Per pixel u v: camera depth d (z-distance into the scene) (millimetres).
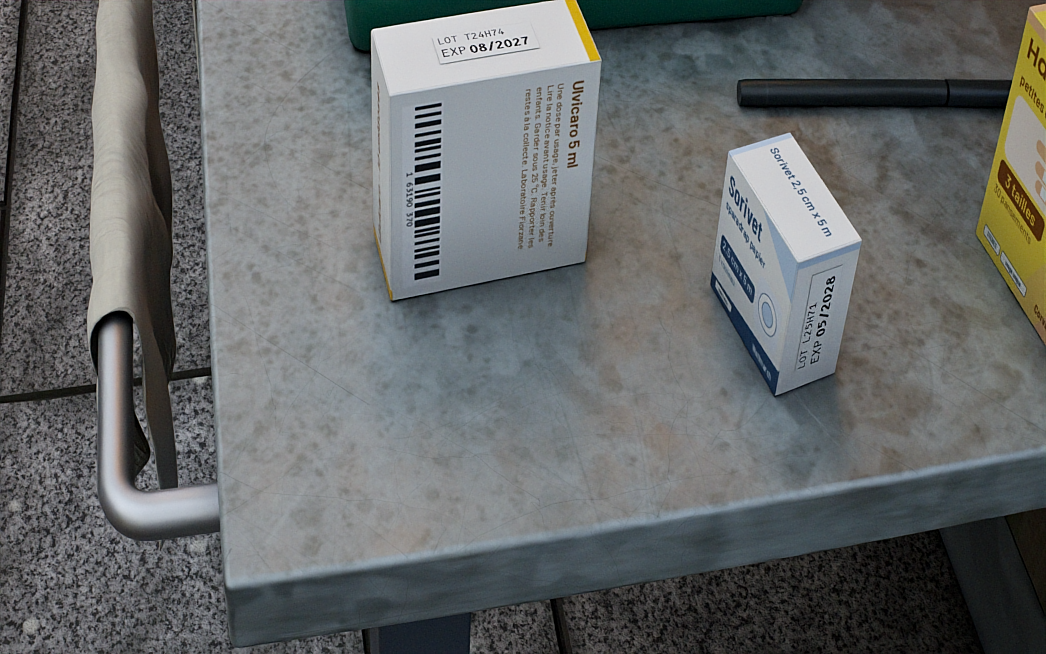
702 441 568
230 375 573
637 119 681
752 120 686
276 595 523
